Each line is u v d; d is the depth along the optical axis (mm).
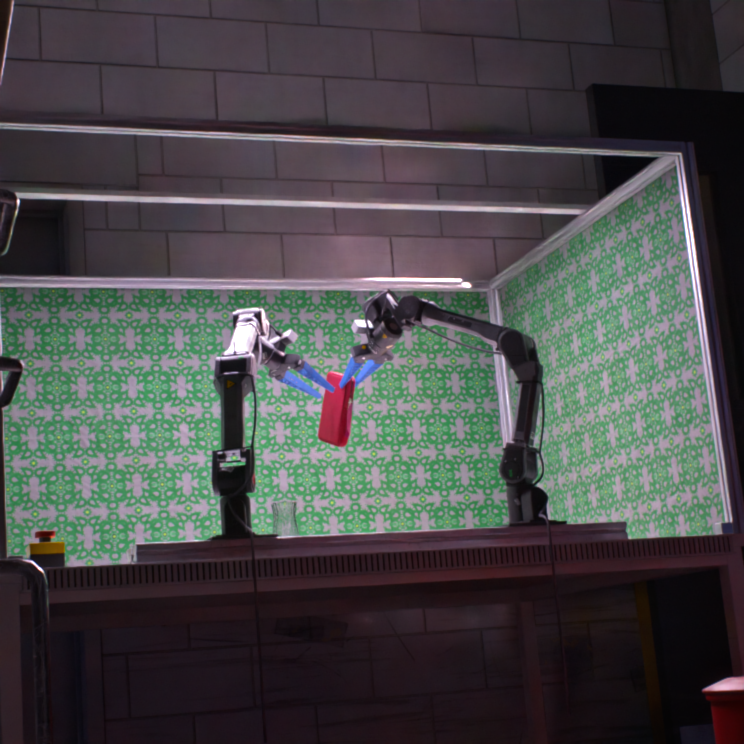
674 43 5488
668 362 3459
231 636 4482
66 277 4010
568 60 5354
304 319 4227
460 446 4283
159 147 4789
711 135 4114
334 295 4274
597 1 5455
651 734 4834
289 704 4489
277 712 4470
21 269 4712
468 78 5207
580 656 4815
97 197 3413
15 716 2619
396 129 3125
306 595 3714
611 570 3047
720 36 5180
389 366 4274
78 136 4713
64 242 4726
